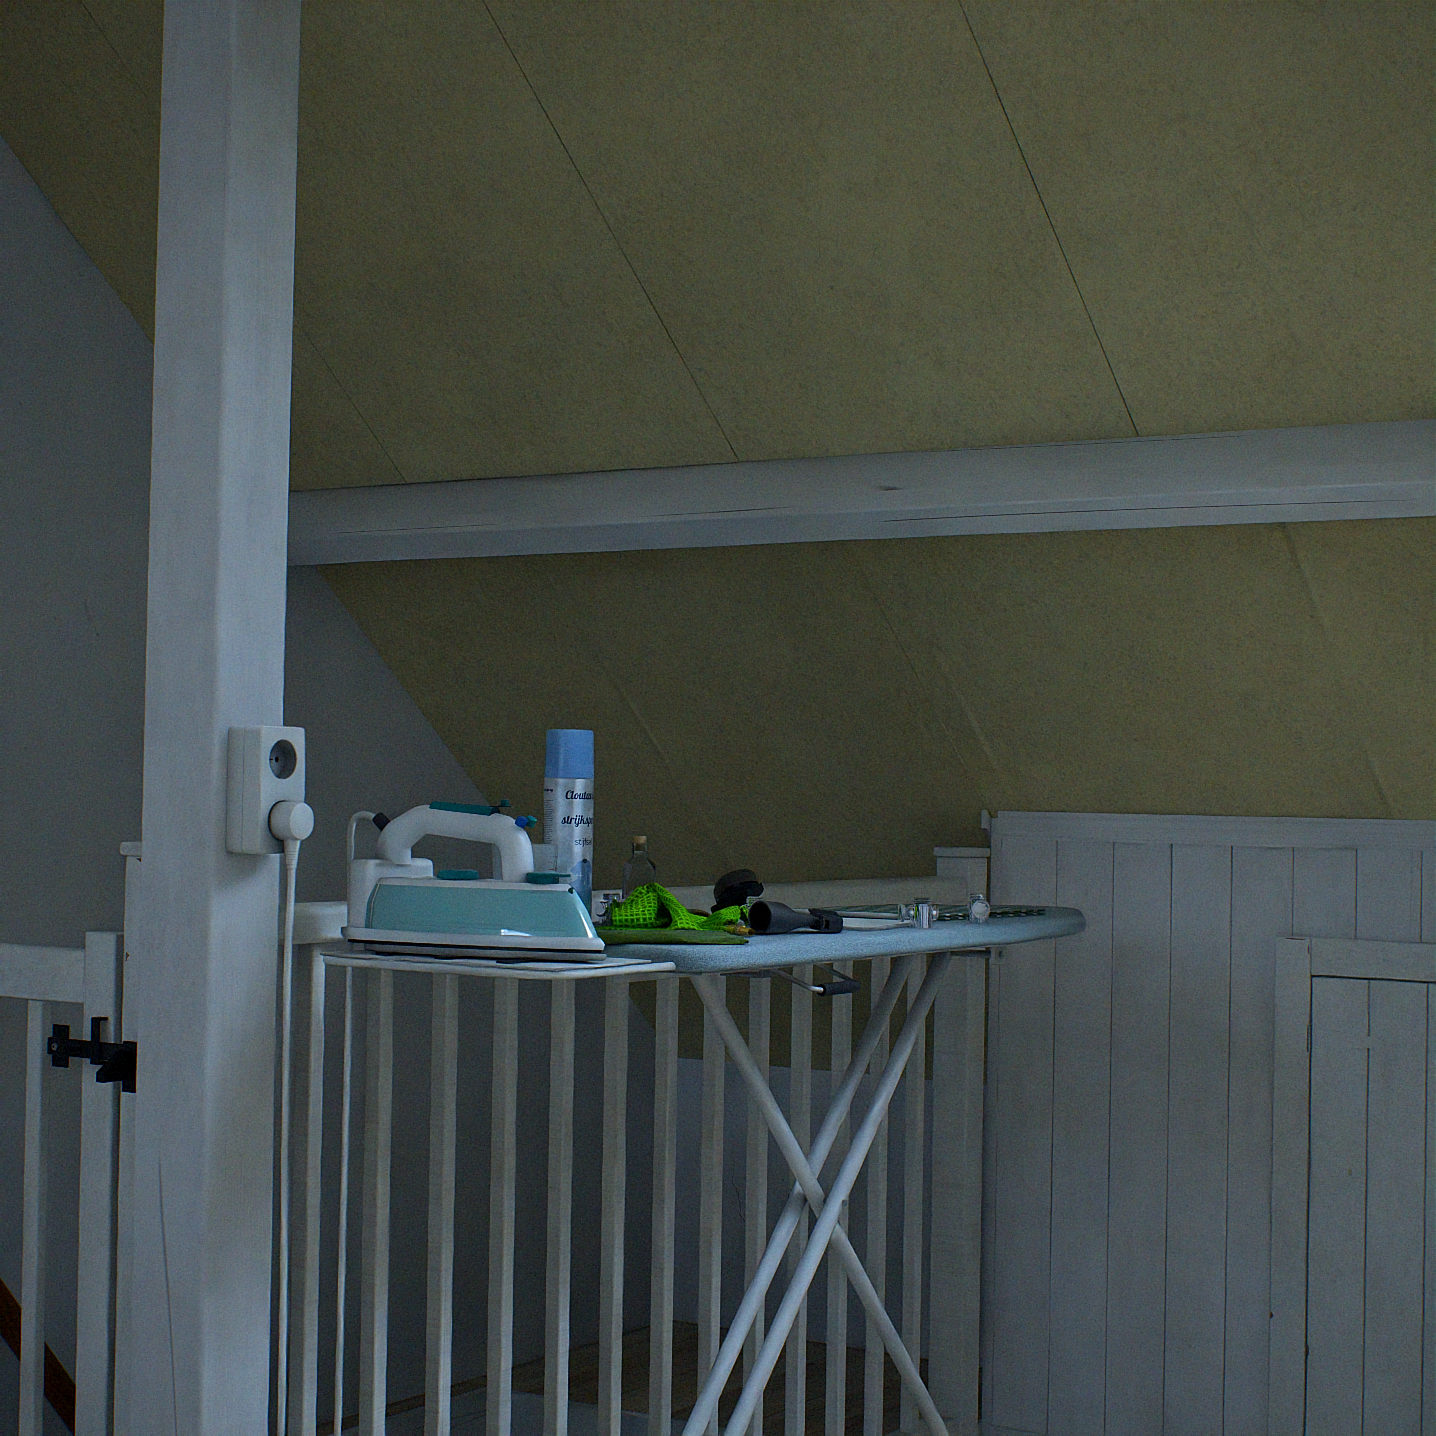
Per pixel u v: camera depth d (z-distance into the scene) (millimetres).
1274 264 2897
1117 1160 3826
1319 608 3317
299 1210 2629
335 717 4150
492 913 2441
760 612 3766
